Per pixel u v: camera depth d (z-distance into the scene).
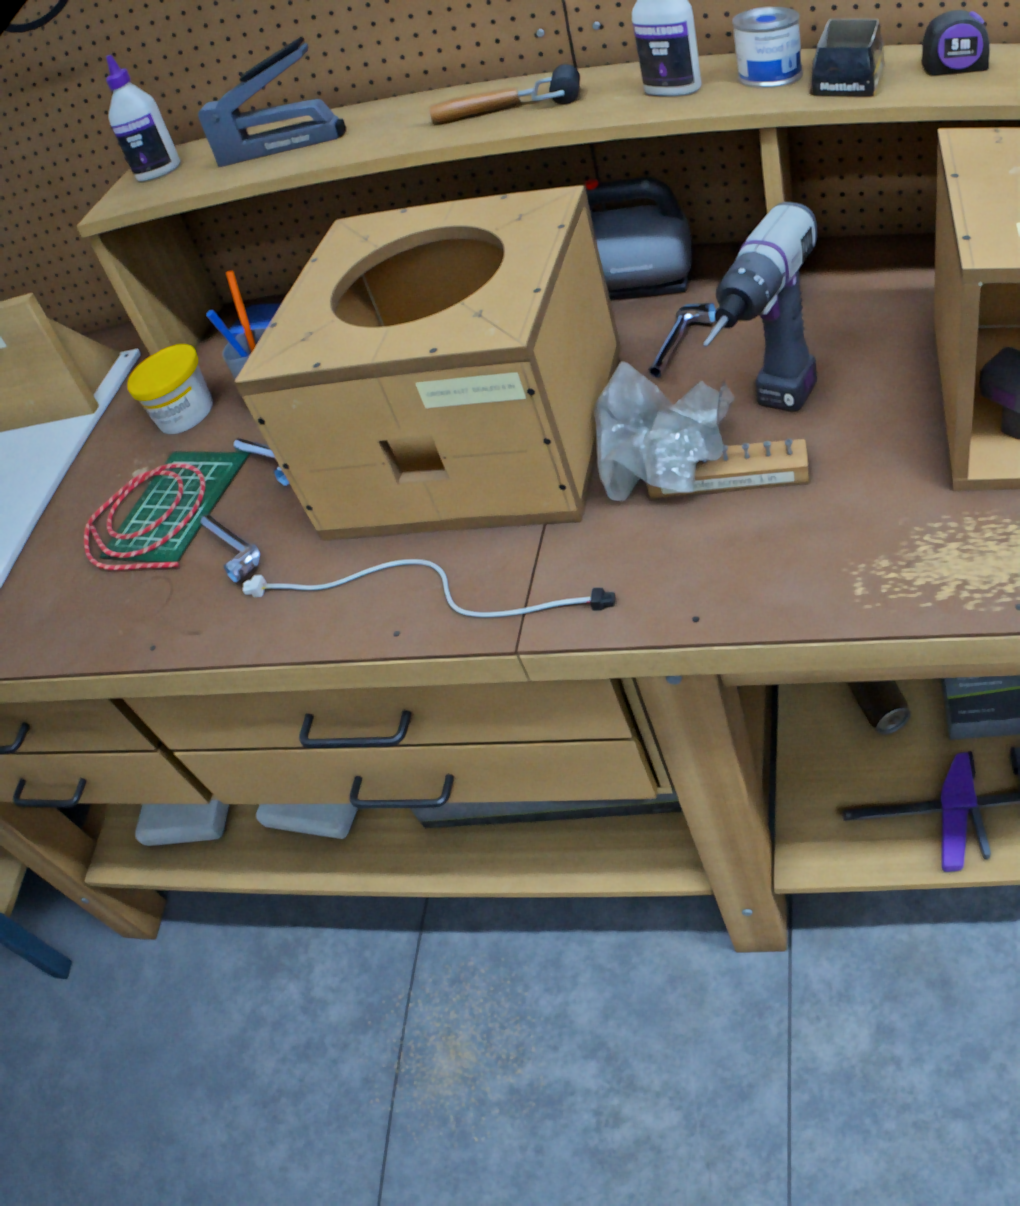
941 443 1.083
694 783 1.201
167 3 0.960
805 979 1.623
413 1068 1.532
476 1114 1.491
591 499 1.047
